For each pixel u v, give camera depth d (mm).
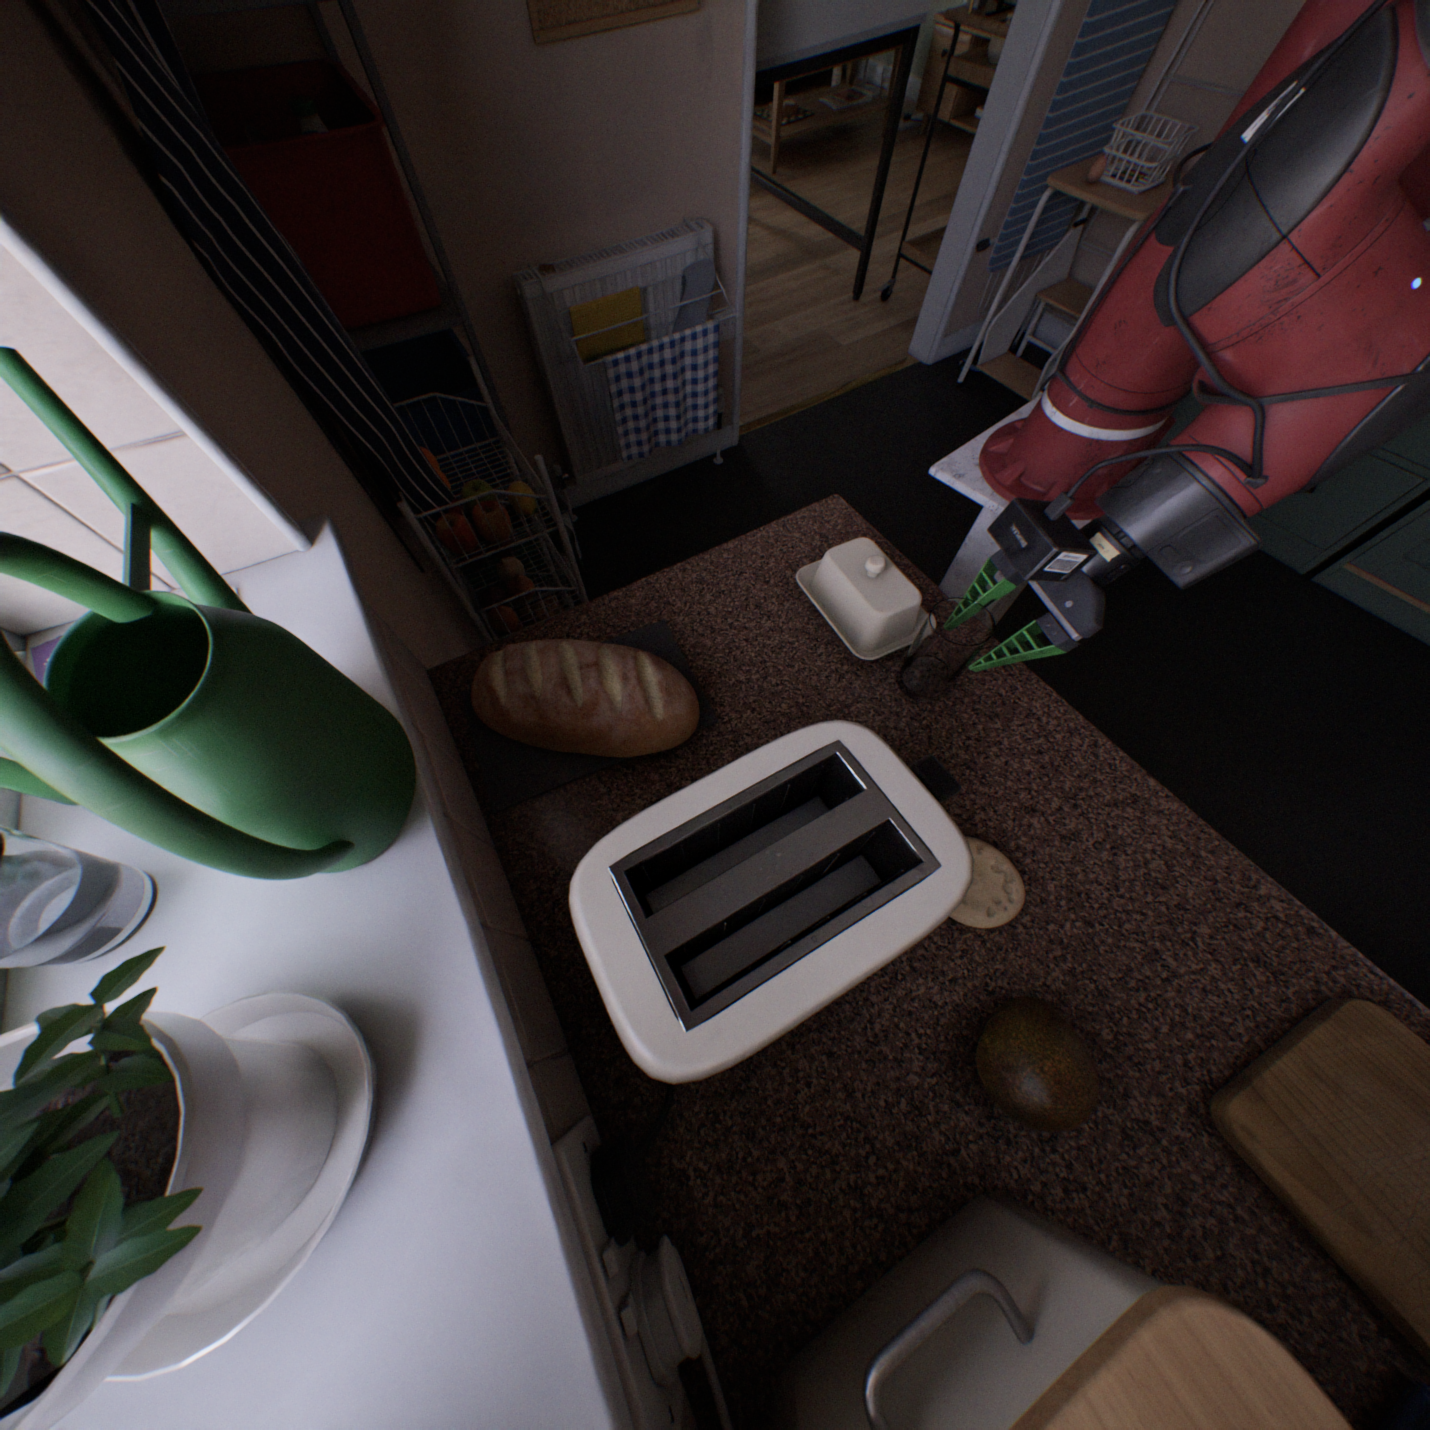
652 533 2049
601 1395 218
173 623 286
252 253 733
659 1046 283
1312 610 1753
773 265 3029
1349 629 1712
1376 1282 364
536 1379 220
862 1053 439
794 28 1917
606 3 1236
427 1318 230
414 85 1194
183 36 1042
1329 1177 387
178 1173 171
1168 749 1539
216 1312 230
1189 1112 418
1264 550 1875
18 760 172
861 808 341
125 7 659
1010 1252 322
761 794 349
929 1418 261
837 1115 420
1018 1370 255
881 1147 411
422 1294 233
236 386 538
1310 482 385
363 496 923
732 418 2190
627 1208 322
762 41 1898
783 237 3179
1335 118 286
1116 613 1778
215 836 208
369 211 1006
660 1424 278
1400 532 1615
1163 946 472
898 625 608
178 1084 182
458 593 1150
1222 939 474
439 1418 217
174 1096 195
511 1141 255
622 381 1528
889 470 2174
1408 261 317
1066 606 471
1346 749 1523
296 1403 221
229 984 293
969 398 2378
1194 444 373
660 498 2144
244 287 741
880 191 2468
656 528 2061
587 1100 430
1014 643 518
